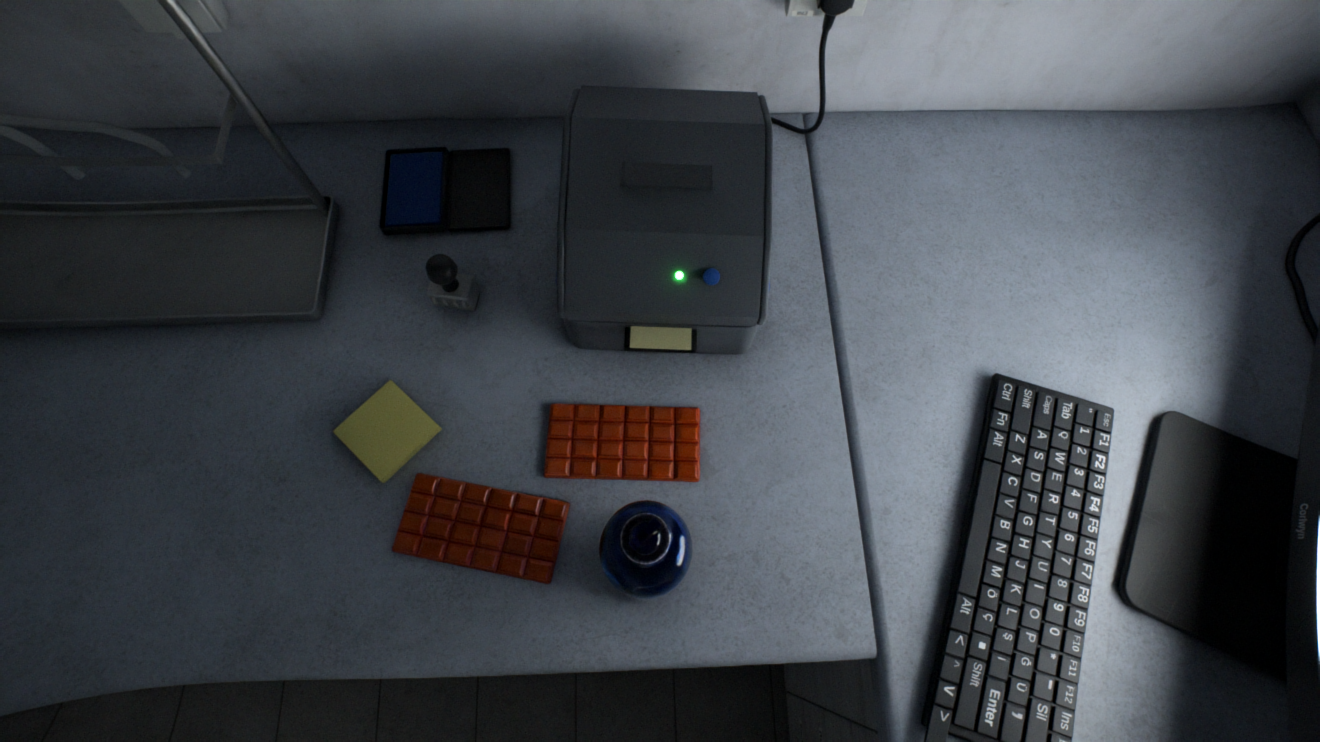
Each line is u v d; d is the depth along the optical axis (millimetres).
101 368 749
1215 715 645
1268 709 650
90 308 769
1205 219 847
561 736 1407
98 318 744
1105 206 850
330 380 749
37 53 767
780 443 732
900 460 728
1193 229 841
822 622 668
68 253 794
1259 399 760
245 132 868
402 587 673
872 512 708
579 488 711
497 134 873
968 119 895
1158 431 731
